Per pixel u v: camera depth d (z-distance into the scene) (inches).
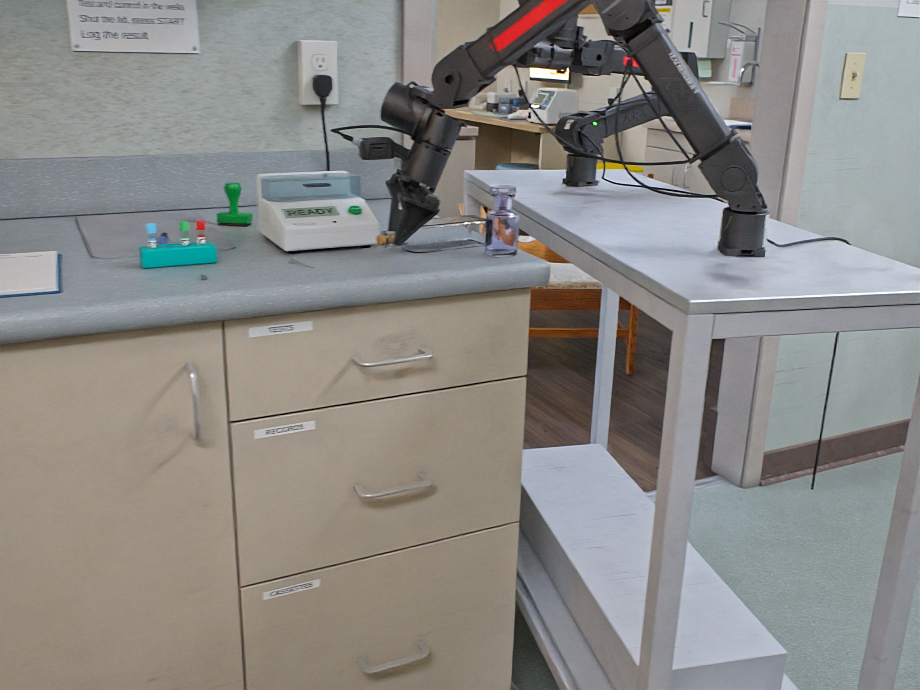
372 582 53.67
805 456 104.59
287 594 51.24
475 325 51.62
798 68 87.26
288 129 66.95
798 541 90.67
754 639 55.07
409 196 50.86
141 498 45.66
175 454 45.78
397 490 50.76
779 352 98.01
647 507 70.65
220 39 62.98
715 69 183.48
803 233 53.50
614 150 214.16
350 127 48.94
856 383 105.49
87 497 44.39
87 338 42.17
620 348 147.99
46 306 40.76
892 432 110.78
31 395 41.79
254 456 47.79
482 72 48.70
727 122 172.45
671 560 42.54
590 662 58.71
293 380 47.52
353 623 53.92
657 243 49.71
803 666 72.18
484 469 54.96
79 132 60.69
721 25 177.90
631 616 57.01
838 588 82.85
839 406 105.32
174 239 54.39
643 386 131.53
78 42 58.98
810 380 101.66
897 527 46.12
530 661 71.96
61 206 60.81
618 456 108.70
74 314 40.78
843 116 91.98
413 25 68.34
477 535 56.23
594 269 49.03
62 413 42.66
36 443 42.53
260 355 46.28
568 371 136.86
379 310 48.58
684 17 182.83
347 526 51.71
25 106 58.81
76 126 60.50
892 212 99.59
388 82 69.34
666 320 40.80
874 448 110.09
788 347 98.42
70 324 40.74
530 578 67.82
